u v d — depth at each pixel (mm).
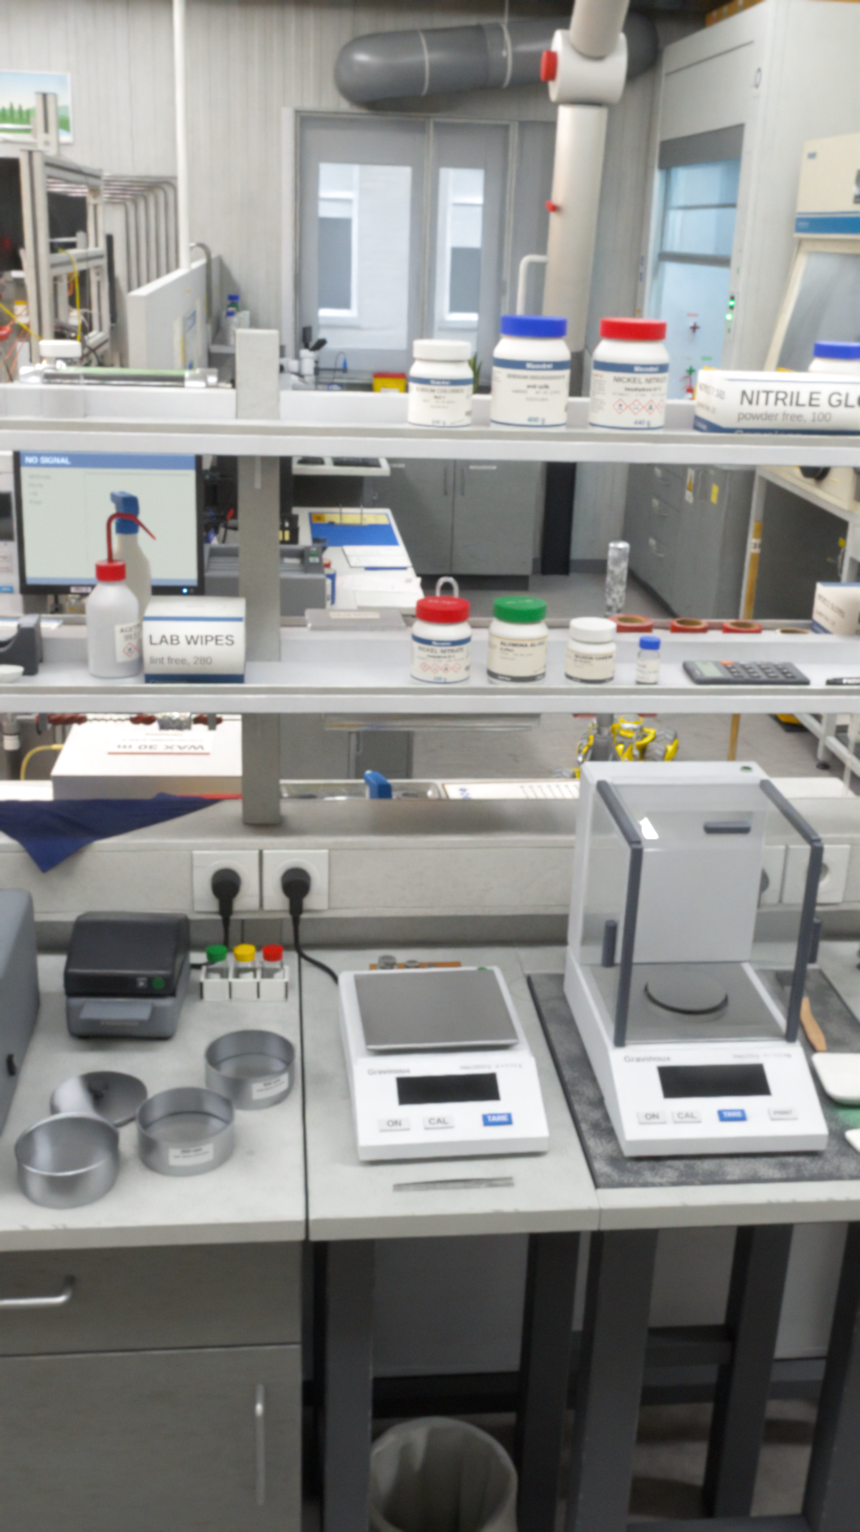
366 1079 1543
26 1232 1393
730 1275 2070
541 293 7584
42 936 1918
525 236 7476
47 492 3227
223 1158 1494
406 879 1882
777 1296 2020
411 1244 2205
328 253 7423
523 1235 2220
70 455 3210
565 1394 2046
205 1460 1554
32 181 3096
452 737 5489
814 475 5169
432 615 1700
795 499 6268
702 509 6569
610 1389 1619
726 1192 1478
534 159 7349
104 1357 1492
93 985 1674
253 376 1691
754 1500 2212
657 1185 1489
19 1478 1537
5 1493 1543
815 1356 2363
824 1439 1715
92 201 4146
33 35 7016
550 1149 1537
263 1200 1440
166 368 3822
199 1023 1754
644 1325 1591
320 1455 2041
